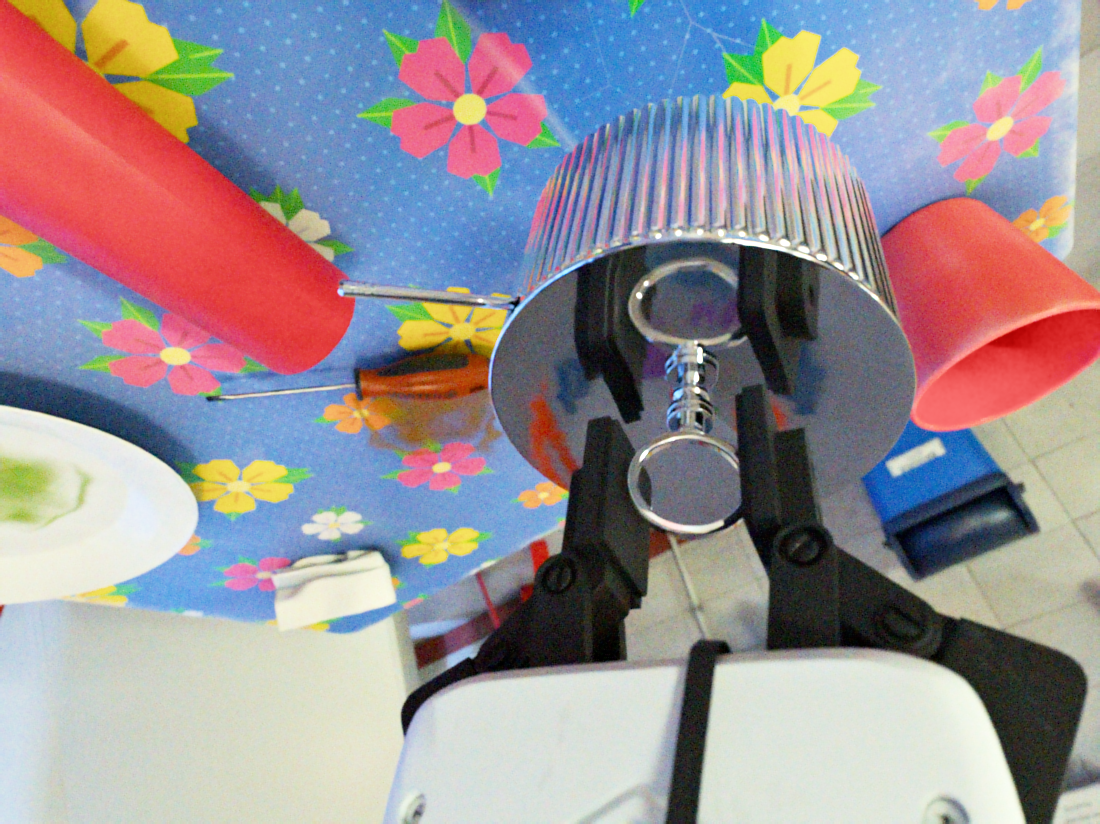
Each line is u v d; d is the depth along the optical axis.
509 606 2.962
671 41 0.270
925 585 2.147
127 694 1.574
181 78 0.236
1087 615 1.912
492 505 0.553
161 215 0.224
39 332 0.308
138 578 0.508
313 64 0.243
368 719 1.641
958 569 2.114
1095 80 1.358
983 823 0.088
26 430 0.347
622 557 0.165
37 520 0.409
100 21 0.217
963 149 0.358
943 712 0.097
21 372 0.324
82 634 1.576
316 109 0.257
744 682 0.109
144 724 1.571
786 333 0.167
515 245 0.335
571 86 0.275
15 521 0.404
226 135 0.256
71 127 0.199
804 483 0.152
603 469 0.170
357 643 1.659
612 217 0.162
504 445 0.483
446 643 3.078
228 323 0.261
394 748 1.641
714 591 2.501
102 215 0.214
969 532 1.867
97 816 1.535
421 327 0.366
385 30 0.240
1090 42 1.278
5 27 0.186
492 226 0.322
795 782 0.098
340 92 0.254
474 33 0.249
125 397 0.354
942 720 0.096
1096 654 1.874
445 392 0.373
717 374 0.184
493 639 0.158
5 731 1.530
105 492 0.404
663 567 2.639
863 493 2.338
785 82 0.298
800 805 0.096
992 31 0.303
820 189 0.171
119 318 0.312
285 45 0.236
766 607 2.383
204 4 0.220
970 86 0.325
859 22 0.283
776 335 0.168
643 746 0.109
